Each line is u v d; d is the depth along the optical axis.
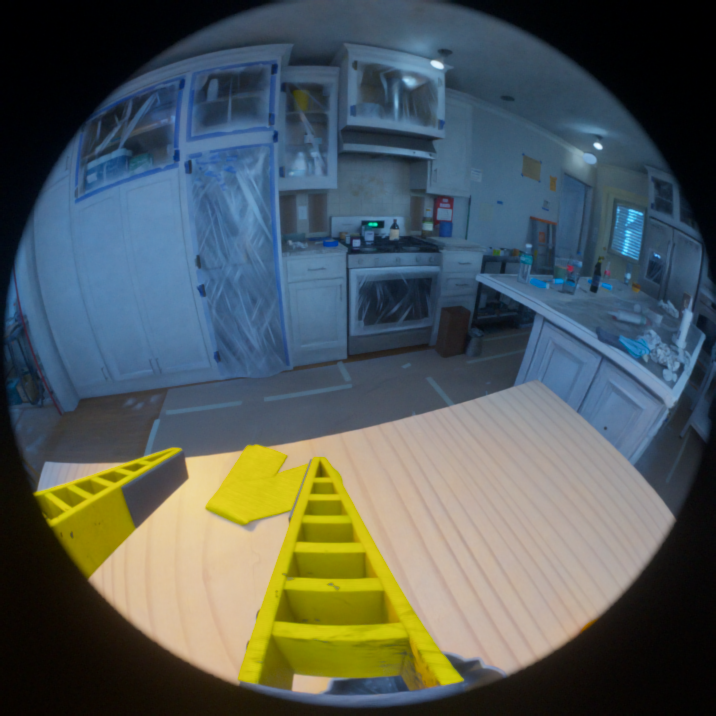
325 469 0.082
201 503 0.472
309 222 2.293
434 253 2.101
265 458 0.589
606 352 0.739
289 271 1.850
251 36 0.855
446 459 0.604
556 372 1.027
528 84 1.301
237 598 0.315
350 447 0.639
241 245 1.580
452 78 1.610
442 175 2.075
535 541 0.398
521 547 0.394
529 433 0.657
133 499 0.056
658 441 1.297
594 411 0.828
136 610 0.213
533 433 0.656
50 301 1.206
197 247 1.553
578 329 0.850
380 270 2.009
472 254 2.218
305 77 1.395
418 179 2.208
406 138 1.796
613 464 0.517
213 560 0.369
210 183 1.365
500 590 0.326
